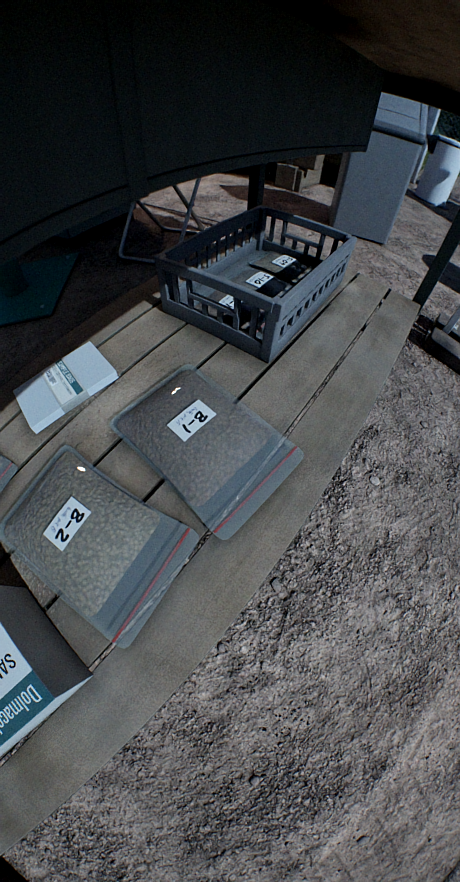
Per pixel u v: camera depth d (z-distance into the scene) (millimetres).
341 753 390
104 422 520
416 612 533
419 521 640
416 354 931
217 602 380
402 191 1086
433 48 144
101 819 300
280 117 175
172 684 321
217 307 558
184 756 394
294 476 476
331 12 130
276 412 537
